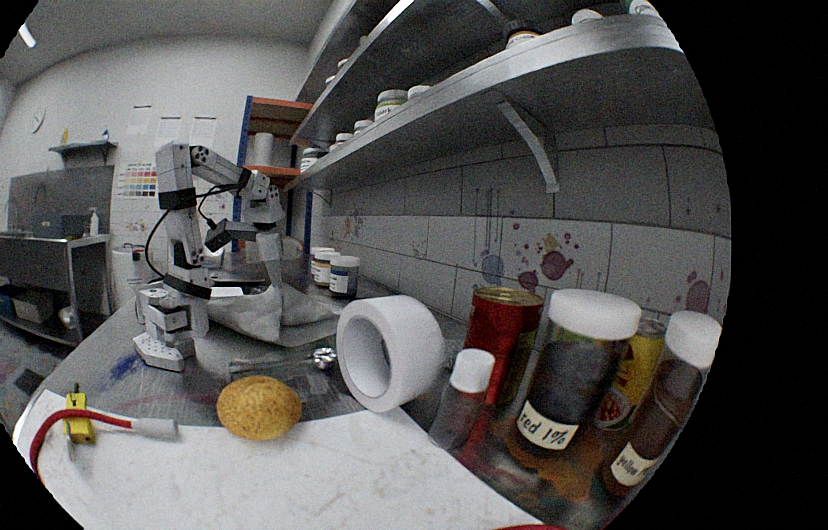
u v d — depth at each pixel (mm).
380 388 224
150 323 257
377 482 120
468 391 146
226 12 1397
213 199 1883
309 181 996
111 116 1410
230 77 1809
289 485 113
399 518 85
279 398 174
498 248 387
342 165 686
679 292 81
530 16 221
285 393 184
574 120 209
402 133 402
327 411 206
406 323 196
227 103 1836
